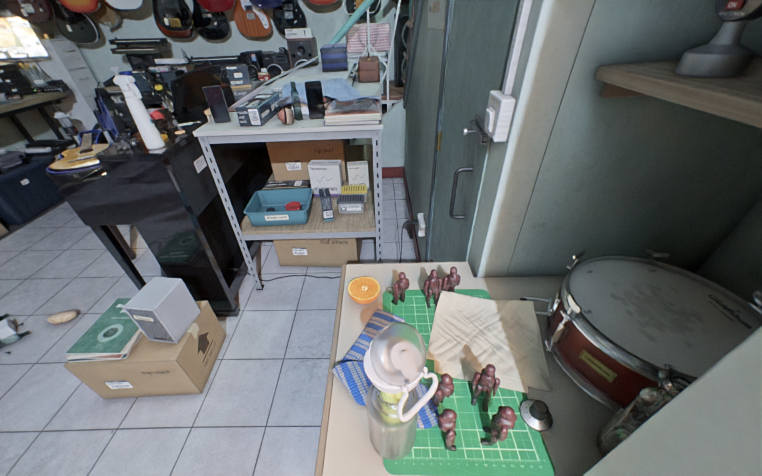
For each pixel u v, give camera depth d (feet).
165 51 9.514
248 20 9.240
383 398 1.226
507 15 1.757
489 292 2.298
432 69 4.226
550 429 1.549
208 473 3.686
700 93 1.067
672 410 0.819
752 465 0.649
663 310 1.644
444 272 2.489
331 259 6.426
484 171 2.208
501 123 1.746
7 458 3.935
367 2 7.213
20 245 7.651
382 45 8.528
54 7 9.072
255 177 7.673
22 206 8.393
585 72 1.562
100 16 9.365
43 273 6.767
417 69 5.828
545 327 2.026
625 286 1.789
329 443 1.535
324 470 1.446
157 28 9.823
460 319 2.083
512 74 1.676
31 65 9.673
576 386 1.715
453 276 2.059
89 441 4.038
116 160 3.742
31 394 4.587
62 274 6.715
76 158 6.917
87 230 8.089
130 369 4.007
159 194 4.031
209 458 3.808
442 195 3.729
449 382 1.446
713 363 1.406
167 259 4.729
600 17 1.429
